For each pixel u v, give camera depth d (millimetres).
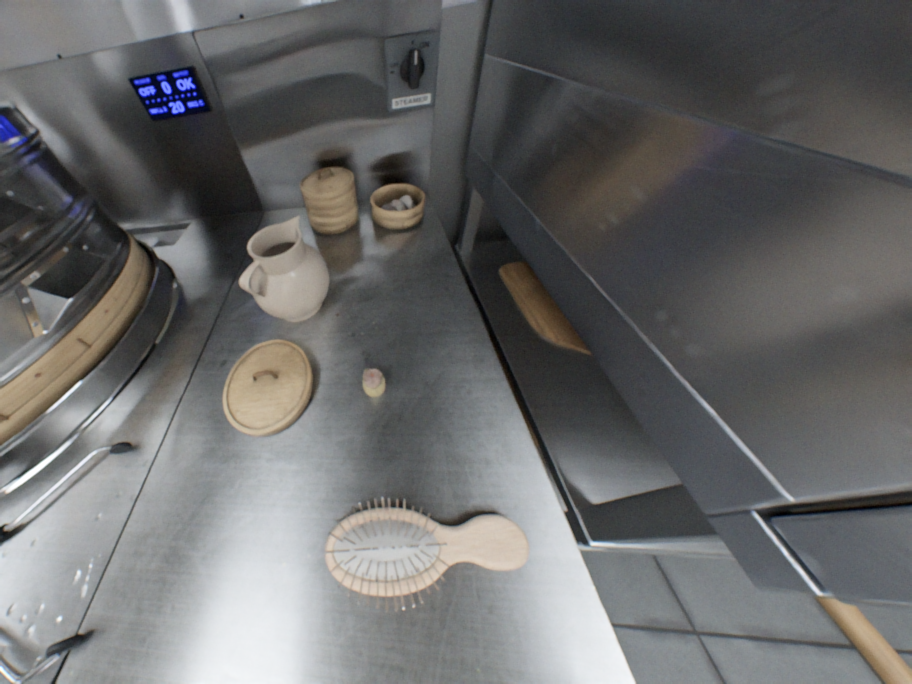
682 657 603
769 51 190
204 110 636
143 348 492
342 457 336
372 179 743
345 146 686
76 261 399
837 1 162
